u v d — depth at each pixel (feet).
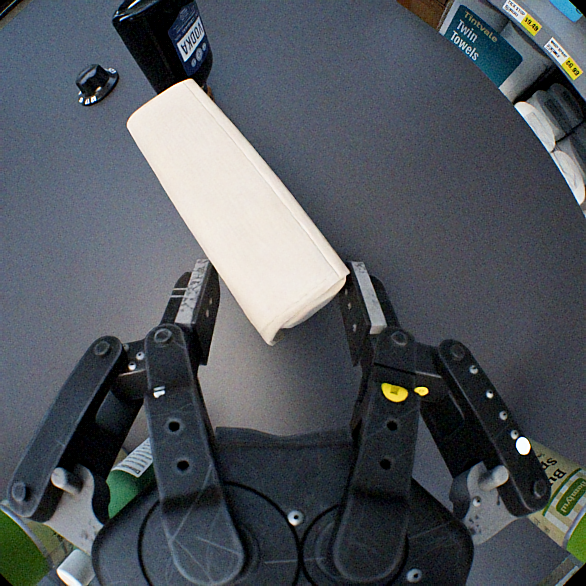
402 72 0.785
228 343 0.744
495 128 0.768
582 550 0.179
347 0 0.815
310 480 0.167
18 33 0.901
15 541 0.217
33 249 0.773
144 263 0.760
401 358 0.246
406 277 0.745
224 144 0.323
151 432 0.167
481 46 1.106
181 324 0.275
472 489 0.167
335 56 0.792
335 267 0.313
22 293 0.765
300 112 0.778
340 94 0.781
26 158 0.800
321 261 0.310
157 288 0.755
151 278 0.757
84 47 0.834
